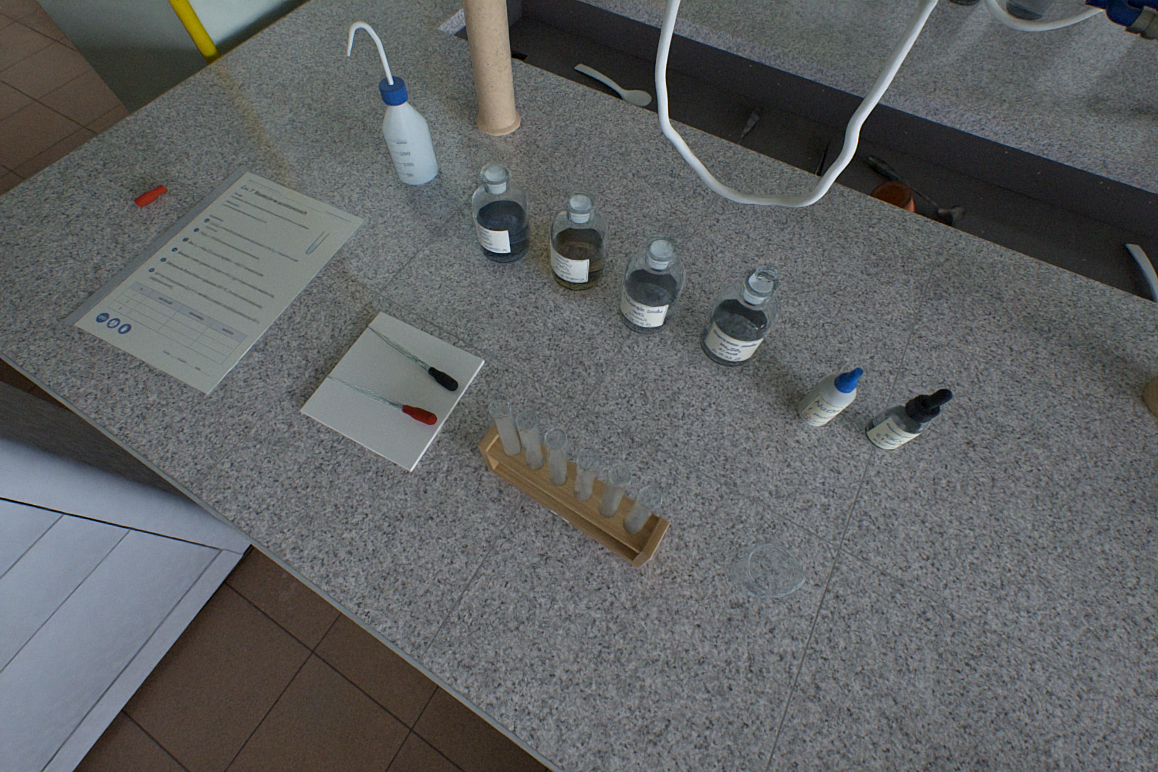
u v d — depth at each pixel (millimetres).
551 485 469
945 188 899
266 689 1190
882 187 802
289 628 1249
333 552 508
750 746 440
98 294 647
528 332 632
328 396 581
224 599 1277
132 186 737
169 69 1046
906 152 936
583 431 573
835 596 496
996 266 691
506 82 738
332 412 572
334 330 629
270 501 531
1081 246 840
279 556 506
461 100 838
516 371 607
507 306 649
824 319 647
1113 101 858
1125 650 479
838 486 547
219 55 907
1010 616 491
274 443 560
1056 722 452
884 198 796
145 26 961
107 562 953
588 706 451
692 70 1026
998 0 998
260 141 786
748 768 433
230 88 844
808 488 546
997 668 471
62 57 2288
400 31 927
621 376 606
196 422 570
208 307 641
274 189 738
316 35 917
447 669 463
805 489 545
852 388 510
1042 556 517
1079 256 830
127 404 579
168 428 567
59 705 995
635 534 449
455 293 658
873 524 529
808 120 980
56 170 749
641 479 548
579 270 619
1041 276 684
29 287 652
